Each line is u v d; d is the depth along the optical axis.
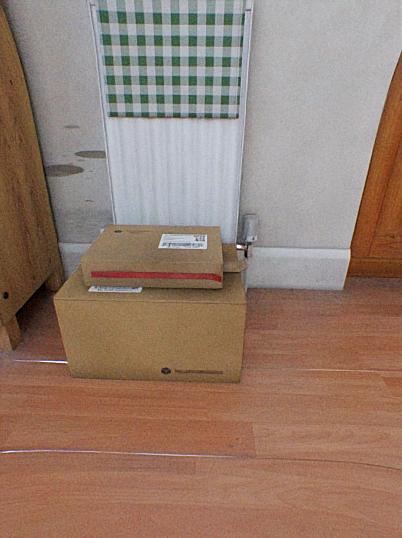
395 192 0.886
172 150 0.751
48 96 0.793
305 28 0.718
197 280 0.600
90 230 0.949
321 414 0.596
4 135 0.685
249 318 0.860
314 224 0.921
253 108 0.792
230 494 0.472
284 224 0.923
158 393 0.636
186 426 0.571
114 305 0.582
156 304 0.579
